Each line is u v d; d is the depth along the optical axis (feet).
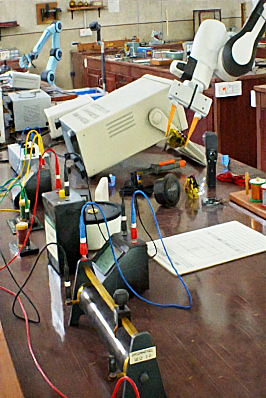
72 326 3.713
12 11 32.614
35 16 33.115
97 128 6.791
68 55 34.166
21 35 33.023
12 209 6.089
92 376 3.176
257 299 3.877
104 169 6.904
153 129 6.995
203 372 3.139
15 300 3.836
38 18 33.123
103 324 3.235
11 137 9.775
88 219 4.819
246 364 3.175
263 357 3.223
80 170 6.874
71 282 4.333
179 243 4.882
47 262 4.714
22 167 7.022
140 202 6.024
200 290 4.070
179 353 3.337
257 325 3.559
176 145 6.176
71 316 3.722
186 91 6.121
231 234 4.988
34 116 10.160
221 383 3.030
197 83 6.124
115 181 6.827
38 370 3.258
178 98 6.118
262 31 5.960
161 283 4.220
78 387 3.086
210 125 16.476
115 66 23.833
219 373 3.118
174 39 36.278
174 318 3.726
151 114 6.871
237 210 5.589
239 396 2.911
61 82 34.292
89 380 3.142
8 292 4.231
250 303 3.833
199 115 6.187
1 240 5.249
